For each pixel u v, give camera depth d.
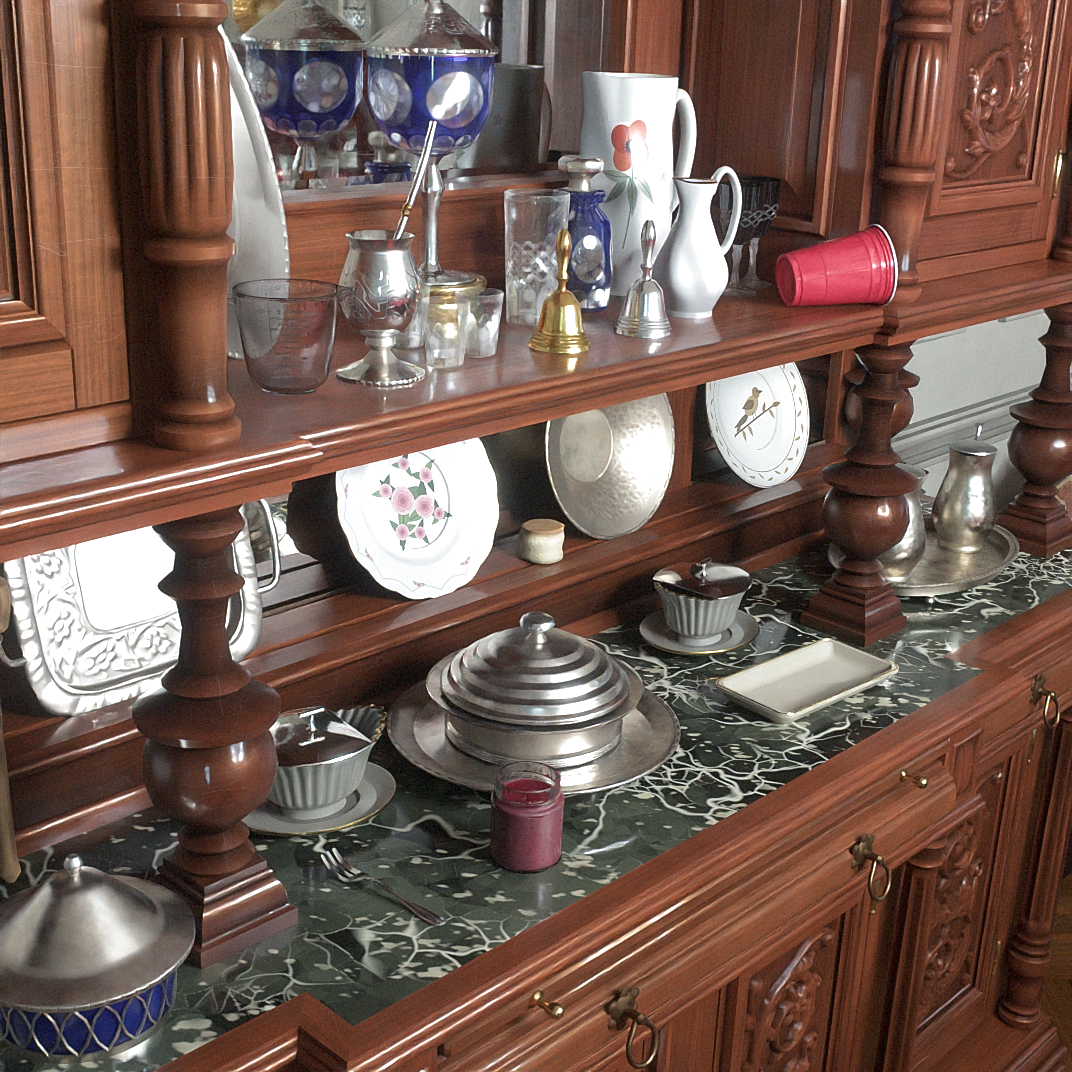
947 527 2.171
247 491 1.140
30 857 1.371
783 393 2.260
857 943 1.881
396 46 1.445
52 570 1.437
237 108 1.445
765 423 2.233
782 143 1.816
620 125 1.685
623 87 1.669
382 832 1.434
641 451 2.025
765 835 1.473
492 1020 1.270
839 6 1.718
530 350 1.467
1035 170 2.028
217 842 1.236
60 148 1.034
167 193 1.048
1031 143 2.014
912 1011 1.972
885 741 1.647
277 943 1.260
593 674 1.526
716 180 1.622
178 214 1.050
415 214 1.652
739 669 1.813
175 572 1.165
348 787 1.437
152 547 1.516
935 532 2.272
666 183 1.730
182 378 1.099
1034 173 2.029
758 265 1.889
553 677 1.503
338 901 1.322
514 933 1.285
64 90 1.025
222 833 1.241
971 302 1.840
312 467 1.206
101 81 1.042
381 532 1.727
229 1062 1.117
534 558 1.858
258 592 1.586
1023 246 2.082
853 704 1.732
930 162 1.731
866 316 1.715
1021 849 2.415
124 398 1.122
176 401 1.106
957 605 2.032
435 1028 1.178
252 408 1.230
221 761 1.186
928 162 1.728
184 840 1.241
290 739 1.418
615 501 1.993
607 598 1.913
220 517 1.137
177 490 1.069
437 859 1.392
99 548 1.473
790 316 1.673
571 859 1.400
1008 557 2.122
